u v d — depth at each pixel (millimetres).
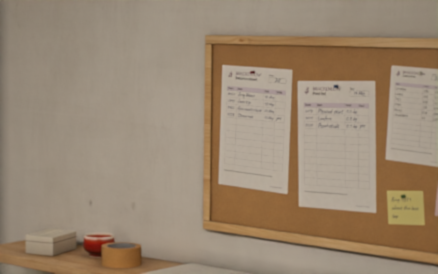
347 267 2696
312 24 2720
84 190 3233
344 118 2664
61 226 3300
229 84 2871
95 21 3169
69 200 3273
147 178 3079
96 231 3212
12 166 3418
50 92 3298
